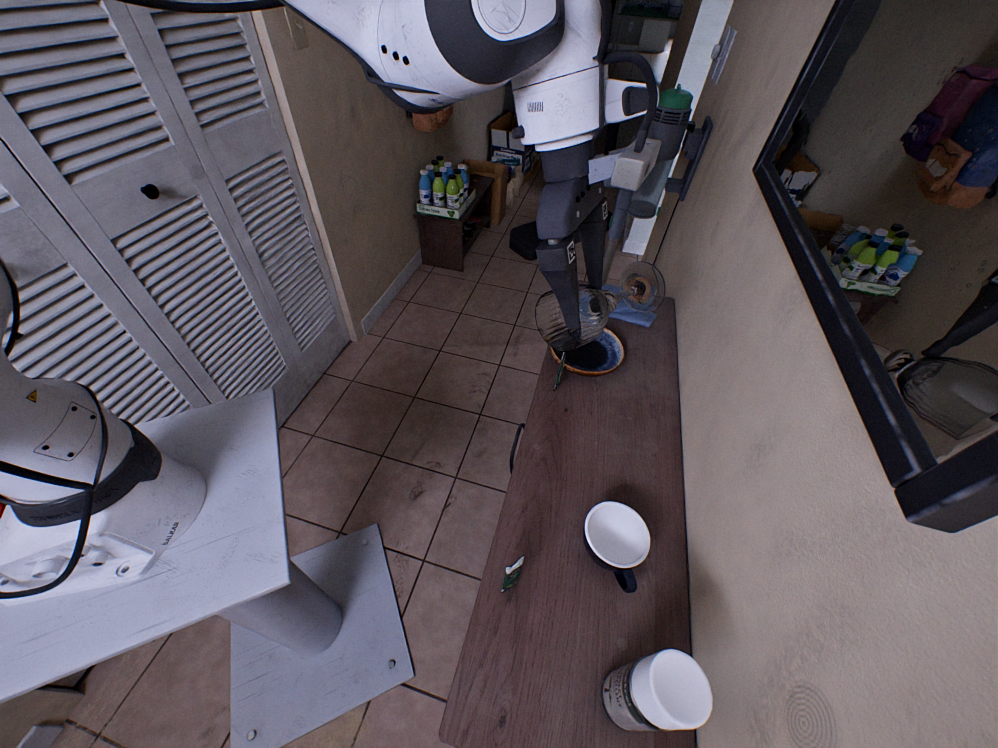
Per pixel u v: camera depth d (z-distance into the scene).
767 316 0.495
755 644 0.370
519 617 0.495
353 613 1.157
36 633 0.444
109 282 0.889
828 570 0.305
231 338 1.261
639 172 0.342
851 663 0.267
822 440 0.346
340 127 1.469
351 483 1.448
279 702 1.016
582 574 0.532
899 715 0.228
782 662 0.330
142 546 0.482
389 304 2.170
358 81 1.507
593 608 0.505
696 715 0.308
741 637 0.393
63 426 0.377
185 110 0.960
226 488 0.569
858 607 0.272
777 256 0.506
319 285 1.616
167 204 0.971
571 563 0.541
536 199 3.151
